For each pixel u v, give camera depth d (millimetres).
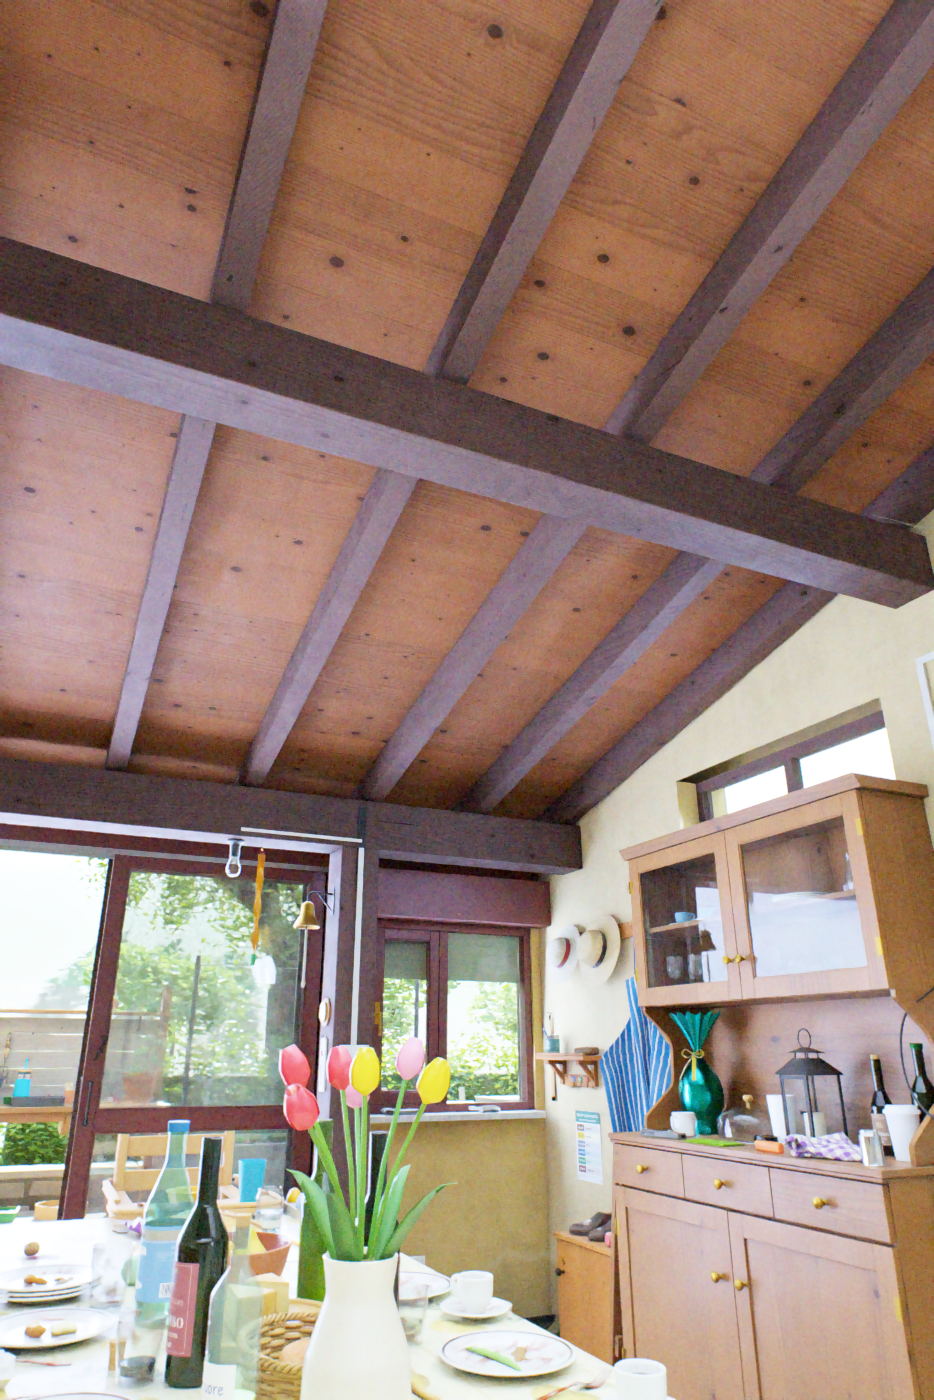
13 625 3103
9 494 2621
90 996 3872
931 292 2280
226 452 2570
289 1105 921
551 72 1837
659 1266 2885
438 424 2167
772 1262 2470
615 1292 3094
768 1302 2461
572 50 1795
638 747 4019
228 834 3780
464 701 3774
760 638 3393
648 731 3968
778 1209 2470
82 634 3178
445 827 4223
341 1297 937
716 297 2193
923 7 1709
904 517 2874
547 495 2358
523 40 1785
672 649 3601
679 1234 2824
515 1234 4179
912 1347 2070
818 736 3324
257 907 3821
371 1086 971
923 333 2295
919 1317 2102
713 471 2550
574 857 4470
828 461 2822
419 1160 4109
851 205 2133
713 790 3874
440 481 2301
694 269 2234
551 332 2345
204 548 2882
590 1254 3393
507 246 1999
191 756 3934
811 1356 2306
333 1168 1003
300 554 2946
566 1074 4291
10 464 2532
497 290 2086
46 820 3553
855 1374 2182
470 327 2160
